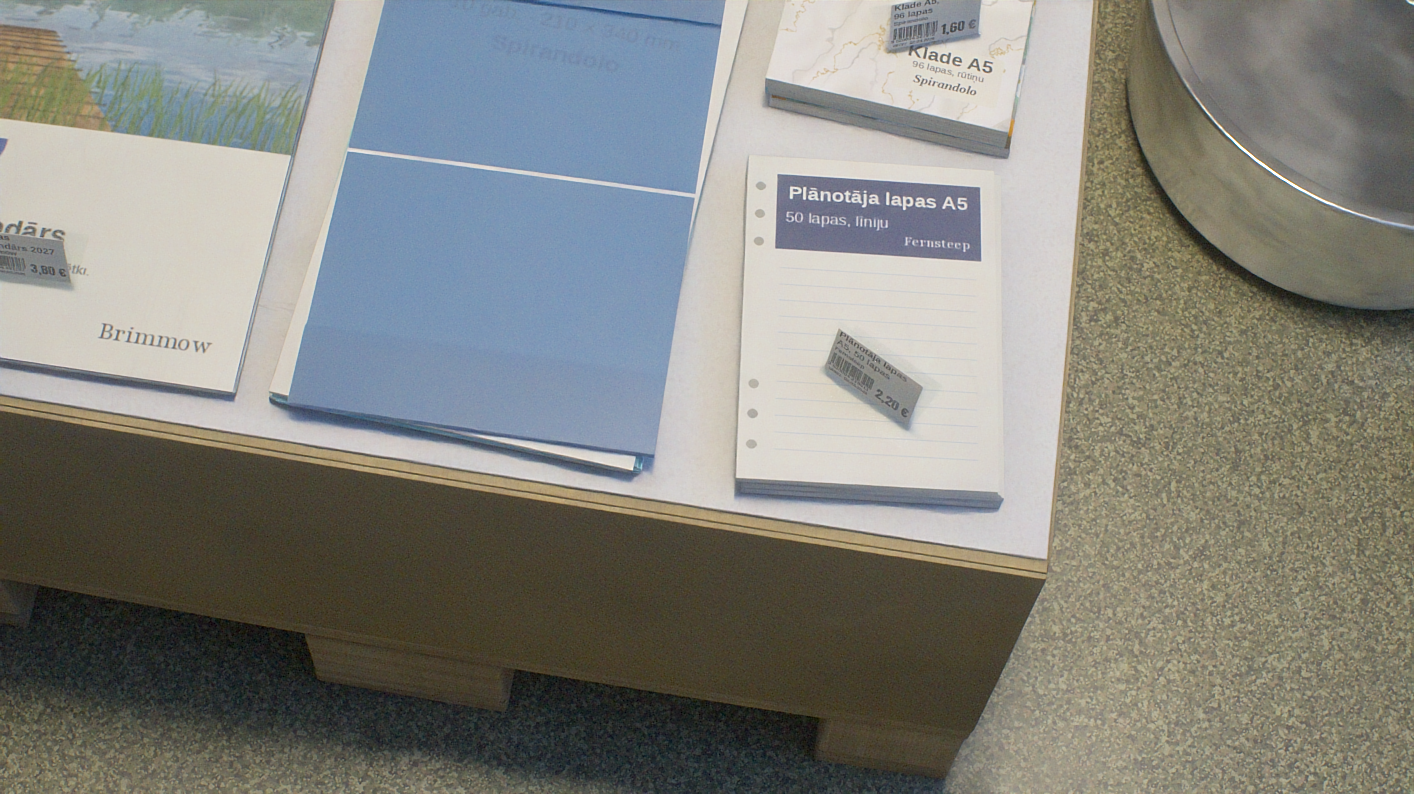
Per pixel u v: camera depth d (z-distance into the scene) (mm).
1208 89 1816
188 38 1441
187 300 1362
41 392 1344
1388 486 1854
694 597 1434
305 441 1340
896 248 1390
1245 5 1854
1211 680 1775
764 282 1376
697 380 1370
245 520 1433
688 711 1743
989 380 1356
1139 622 1792
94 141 1406
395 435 1345
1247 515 1836
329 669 1702
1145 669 1776
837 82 1429
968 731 1622
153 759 1701
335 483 1359
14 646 1732
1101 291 1915
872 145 1446
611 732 1732
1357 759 1753
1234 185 1828
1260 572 1815
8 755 1695
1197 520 1832
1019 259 1417
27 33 1437
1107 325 1902
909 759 1696
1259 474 1852
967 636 1427
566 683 1747
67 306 1356
